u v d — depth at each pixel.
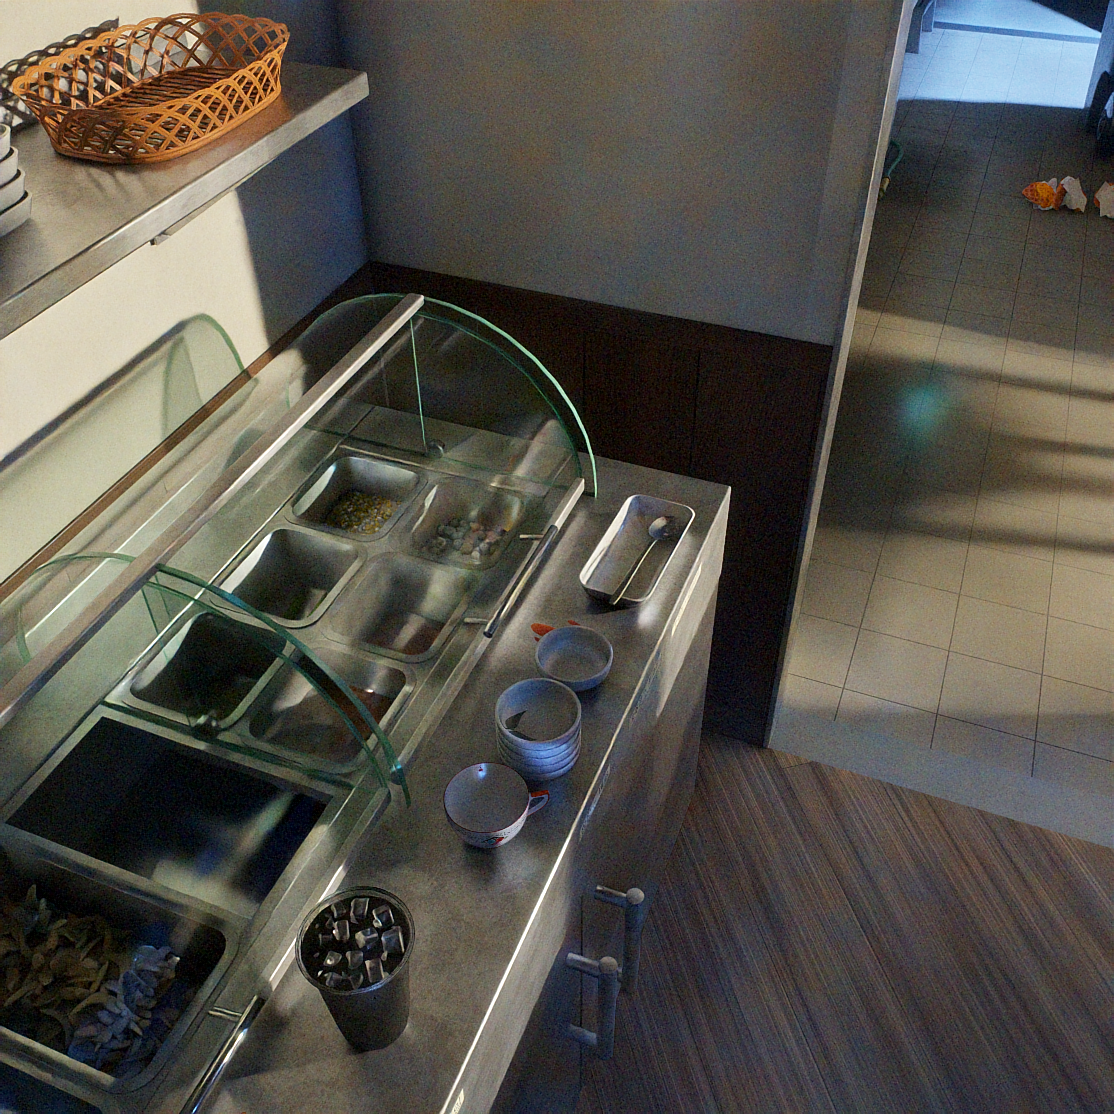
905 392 3.300
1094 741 2.308
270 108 1.194
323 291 1.795
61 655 0.978
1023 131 4.838
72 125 1.151
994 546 2.774
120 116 1.033
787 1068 1.808
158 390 1.475
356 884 1.106
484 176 1.721
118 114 1.030
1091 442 3.103
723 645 2.169
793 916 2.013
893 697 2.403
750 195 1.581
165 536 1.097
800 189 1.548
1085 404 3.245
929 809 2.185
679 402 1.851
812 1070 1.805
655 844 1.752
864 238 1.601
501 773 1.149
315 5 1.593
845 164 1.504
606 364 1.858
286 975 1.034
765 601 2.056
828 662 2.482
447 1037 0.989
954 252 3.980
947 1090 1.779
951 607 2.611
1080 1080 1.789
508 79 1.608
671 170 1.601
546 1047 1.311
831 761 2.275
